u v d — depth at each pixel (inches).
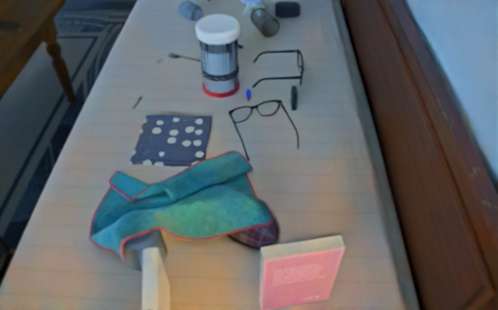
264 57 50.28
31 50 59.99
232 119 39.61
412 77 33.28
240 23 56.21
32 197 59.74
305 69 48.50
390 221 33.84
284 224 33.28
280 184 36.22
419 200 31.48
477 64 26.54
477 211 22.20
